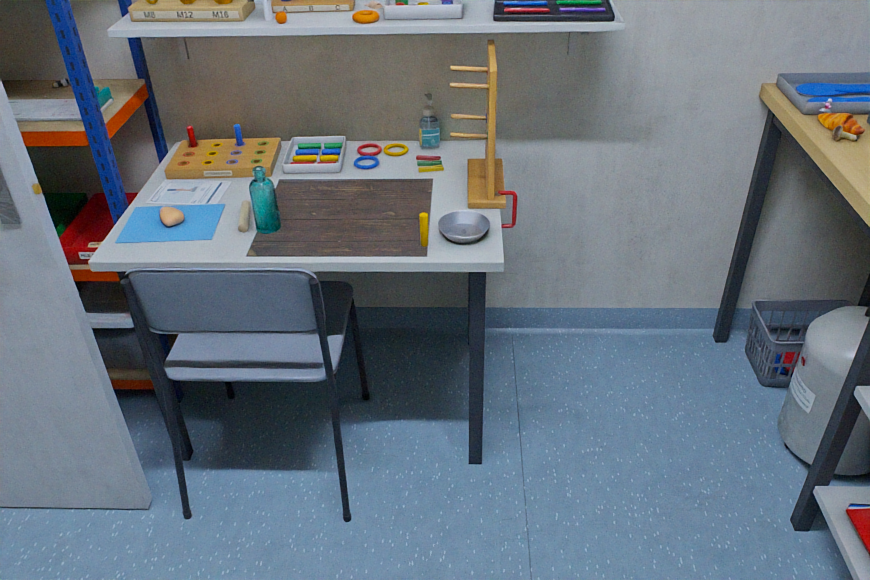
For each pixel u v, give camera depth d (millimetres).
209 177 2145
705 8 2068
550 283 2618
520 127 2289
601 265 2567
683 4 2064
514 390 2483
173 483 2200
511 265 2581
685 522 2047
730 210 2426
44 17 2150
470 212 1900
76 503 2114
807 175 2345
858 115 1977
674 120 2257
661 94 2213
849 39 2101
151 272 1673
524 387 2494
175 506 2132
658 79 2187
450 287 2644
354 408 2433
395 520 2075
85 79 1846
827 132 1896
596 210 2445
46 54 2213
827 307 2519
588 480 2172
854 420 1771
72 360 1801
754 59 2143
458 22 1882
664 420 2357
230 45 2177
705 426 2332
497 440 2306
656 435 2307
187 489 2181
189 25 1917
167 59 2208
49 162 2419
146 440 2341
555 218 2467
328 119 2297
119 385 2439
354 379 2546
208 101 2278
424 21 1896
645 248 2521
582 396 2453
